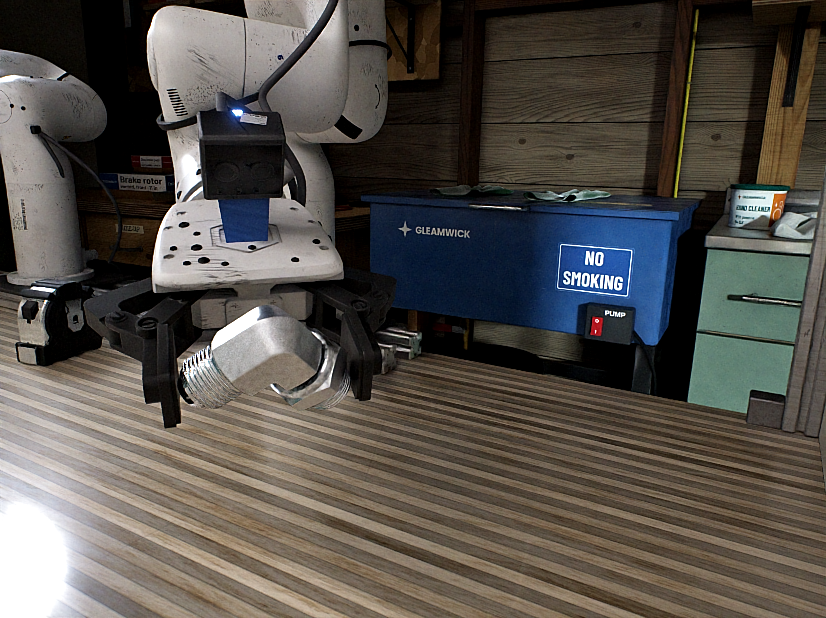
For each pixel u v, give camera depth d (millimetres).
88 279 1031
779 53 1539
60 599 349
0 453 515
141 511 436
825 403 564
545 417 608
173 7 423
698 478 496
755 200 1270
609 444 553
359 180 2301
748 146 1687
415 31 1971
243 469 497
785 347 1168
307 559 388
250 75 431
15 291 936
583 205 1250
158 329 295
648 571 383
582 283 1266
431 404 634
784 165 1581
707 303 1217
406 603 351
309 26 493
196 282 316
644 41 1756
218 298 333
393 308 2345
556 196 1416
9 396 633
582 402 647
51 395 638
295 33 449
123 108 2826
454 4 1995
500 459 521
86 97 1014
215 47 419
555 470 505
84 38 2546
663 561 393
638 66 1776
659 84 1760
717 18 1661
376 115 666
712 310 1216
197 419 588
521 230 1305
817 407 568
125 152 2879
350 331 313
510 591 363
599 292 1253
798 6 1346
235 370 268
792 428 582
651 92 1774
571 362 2052
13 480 473
